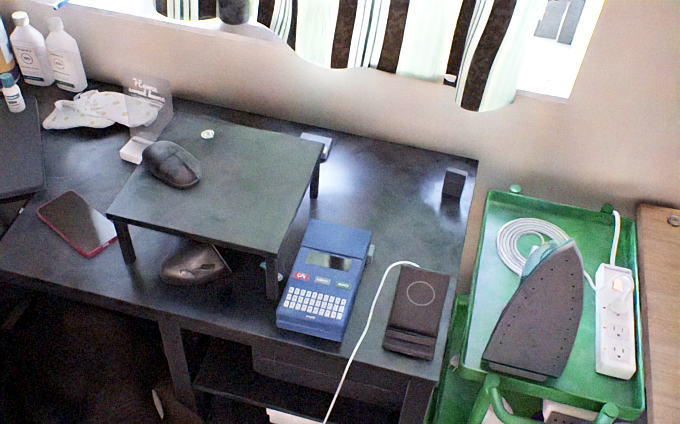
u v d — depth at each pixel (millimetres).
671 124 1214
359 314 1078
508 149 1346
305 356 1073
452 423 1338
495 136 1332
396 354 1032
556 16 1323
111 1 1381
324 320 1014
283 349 1075
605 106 1223
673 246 1251
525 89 1242
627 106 1211
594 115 1241
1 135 1295
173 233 1025
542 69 1289
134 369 1330
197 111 1406
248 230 1022
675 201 1330
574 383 1040
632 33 1115
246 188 1083
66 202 1200
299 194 1079
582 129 1269
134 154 1275
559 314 929
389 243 1183
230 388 1243
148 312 1081
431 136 1373
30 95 1415
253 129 1183
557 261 872
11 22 1449
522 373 1041
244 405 1426
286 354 1083
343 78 1328
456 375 1411
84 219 1175
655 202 1344
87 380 1314
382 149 1352
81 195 1227
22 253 1130
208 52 1369
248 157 1133
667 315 1143
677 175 1286
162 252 1146
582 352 1079
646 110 1207
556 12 1317
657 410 1021
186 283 1093
